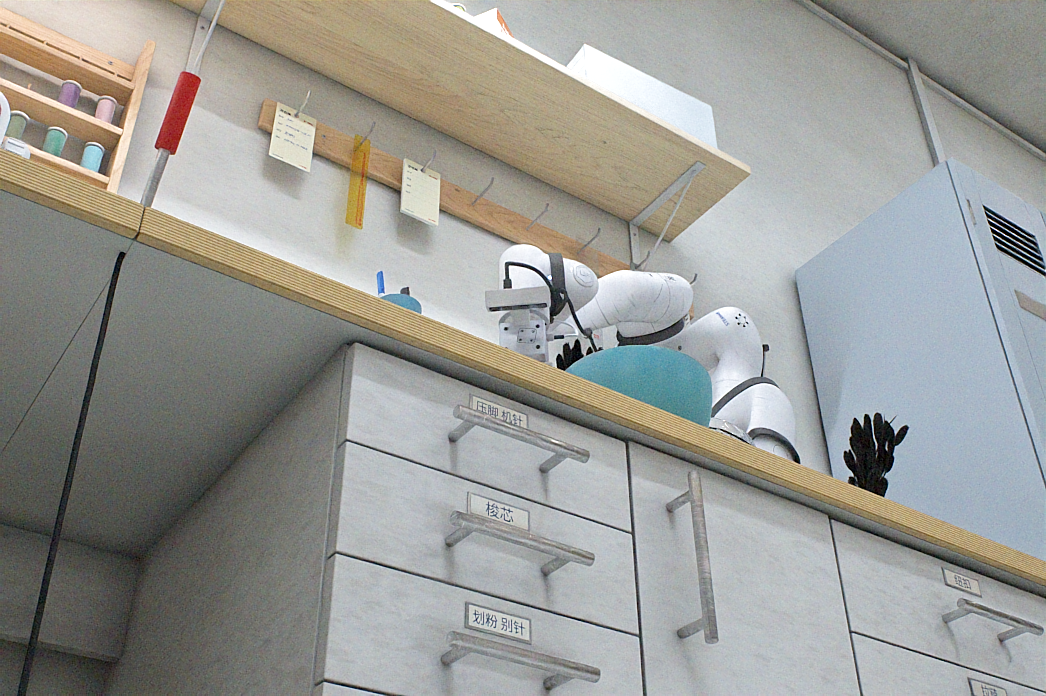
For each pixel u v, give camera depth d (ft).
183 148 5.853
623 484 3.644
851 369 7.739
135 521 4.230
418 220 6.585
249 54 6.467
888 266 7.765
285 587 3.114
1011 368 6.674
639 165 7.321
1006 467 6.475
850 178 9.963
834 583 4.001
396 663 2.865
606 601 3.361
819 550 4.044
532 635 3.147
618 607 3.376
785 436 5.929
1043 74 12.139
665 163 7.308
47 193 2.874
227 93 6.220
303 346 3.371
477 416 3.231
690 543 3.686
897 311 7.561
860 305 7.866
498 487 3.342
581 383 3.655
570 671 2.981
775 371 7.874
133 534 4.312
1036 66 12.053
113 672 4.273
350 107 6.731
